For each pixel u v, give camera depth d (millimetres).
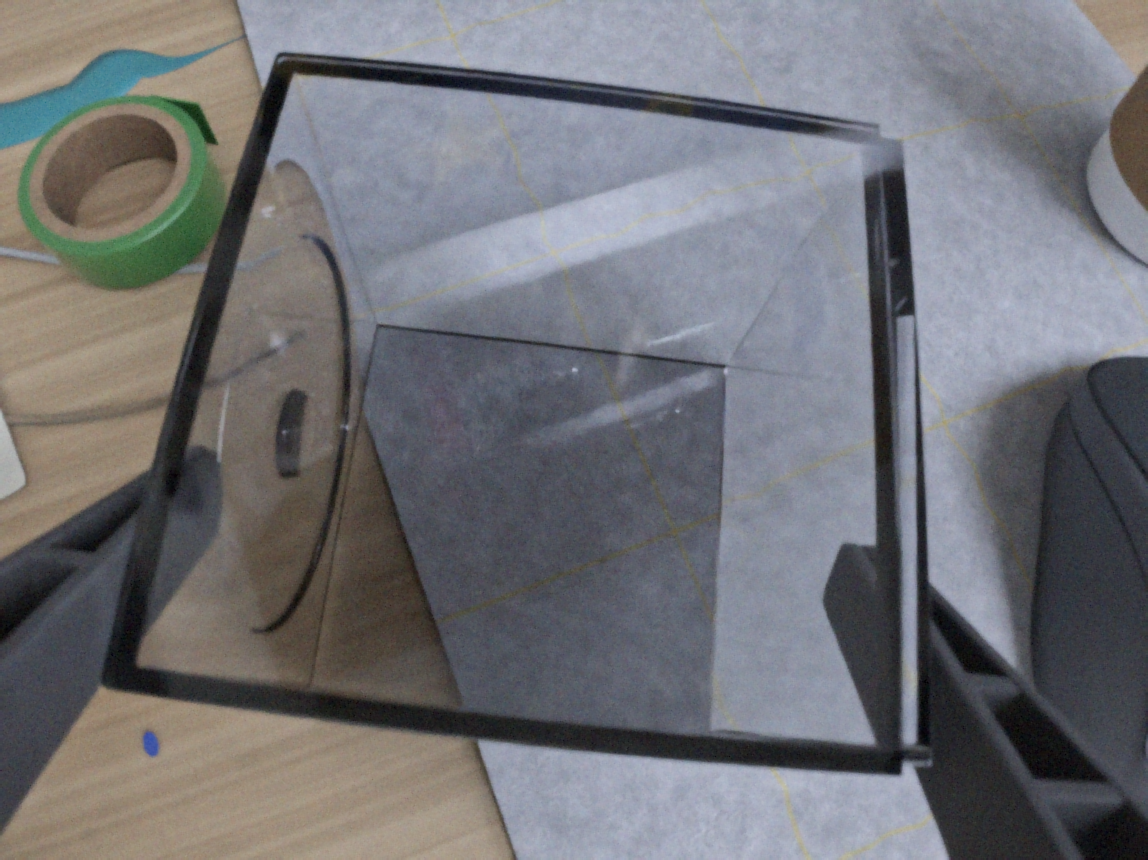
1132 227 177
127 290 170
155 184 179
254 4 195
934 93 195
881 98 193
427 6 196
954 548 157
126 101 166
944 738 72
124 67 190
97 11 196
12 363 163
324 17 194
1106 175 179
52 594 64
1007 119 195
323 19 194
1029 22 209
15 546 151
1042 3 213
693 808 141
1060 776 67
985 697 73
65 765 139
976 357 172
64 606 64
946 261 180
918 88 195
